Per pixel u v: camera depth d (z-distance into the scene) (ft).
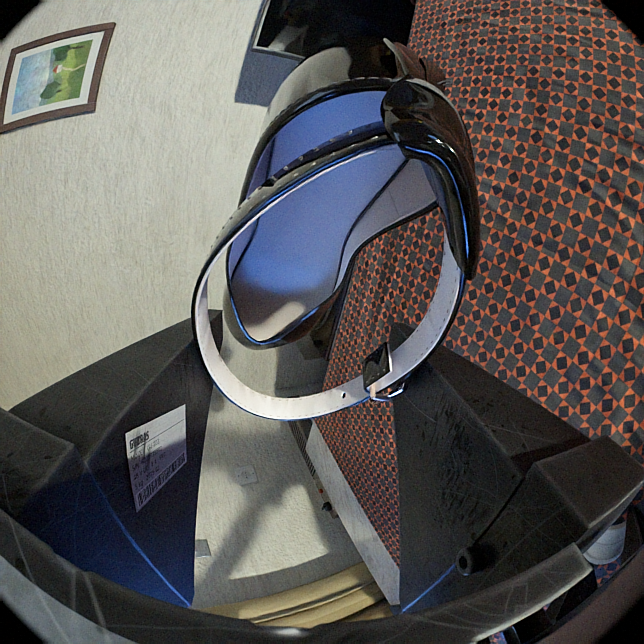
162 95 1.776
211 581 1.901
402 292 1.248
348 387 0.302
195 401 0.227
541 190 0.597
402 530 0.206
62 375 2.807
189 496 0.193
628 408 0.379
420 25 0.775
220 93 2.020
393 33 1.504
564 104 0.417
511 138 0.638
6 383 2.274
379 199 0.335
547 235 0.612
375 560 1.461
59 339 2.562
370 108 0.222
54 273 2.164
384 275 1.356
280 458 3.610
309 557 2.434
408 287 1.209
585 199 0.470
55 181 1.677
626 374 0.399
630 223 0.356
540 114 0.509
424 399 0.217
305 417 0.325
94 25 0.821
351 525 1.763
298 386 4.937
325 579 1.849
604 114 0.311
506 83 0.567
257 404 0.330
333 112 0.231
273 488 3.179
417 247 1.135
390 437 1.361
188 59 1.641
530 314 0.697
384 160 0.281
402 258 1.228
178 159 2.262
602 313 0.474
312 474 3.276
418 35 0.815
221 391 0.281
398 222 0.256
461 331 0.959
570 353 0.572
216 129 2.245
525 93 0.522
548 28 0.298
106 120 1.641
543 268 0.642
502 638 0.443
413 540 0.180
